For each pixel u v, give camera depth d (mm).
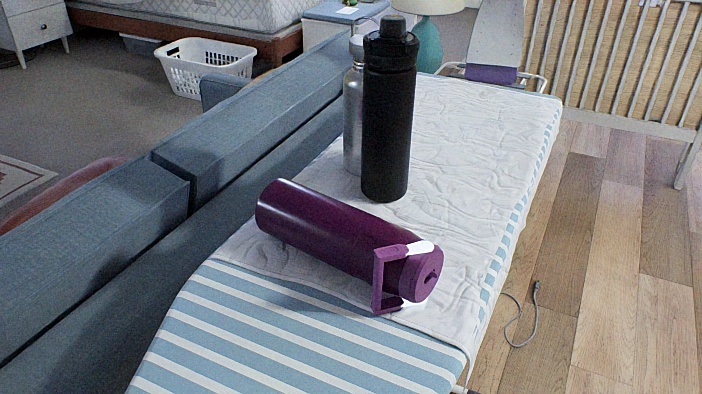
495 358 1693
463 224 771
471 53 1204
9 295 717
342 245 633
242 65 3194
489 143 975
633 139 2921
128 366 730
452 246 730
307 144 1183
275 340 594
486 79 1238
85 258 786
